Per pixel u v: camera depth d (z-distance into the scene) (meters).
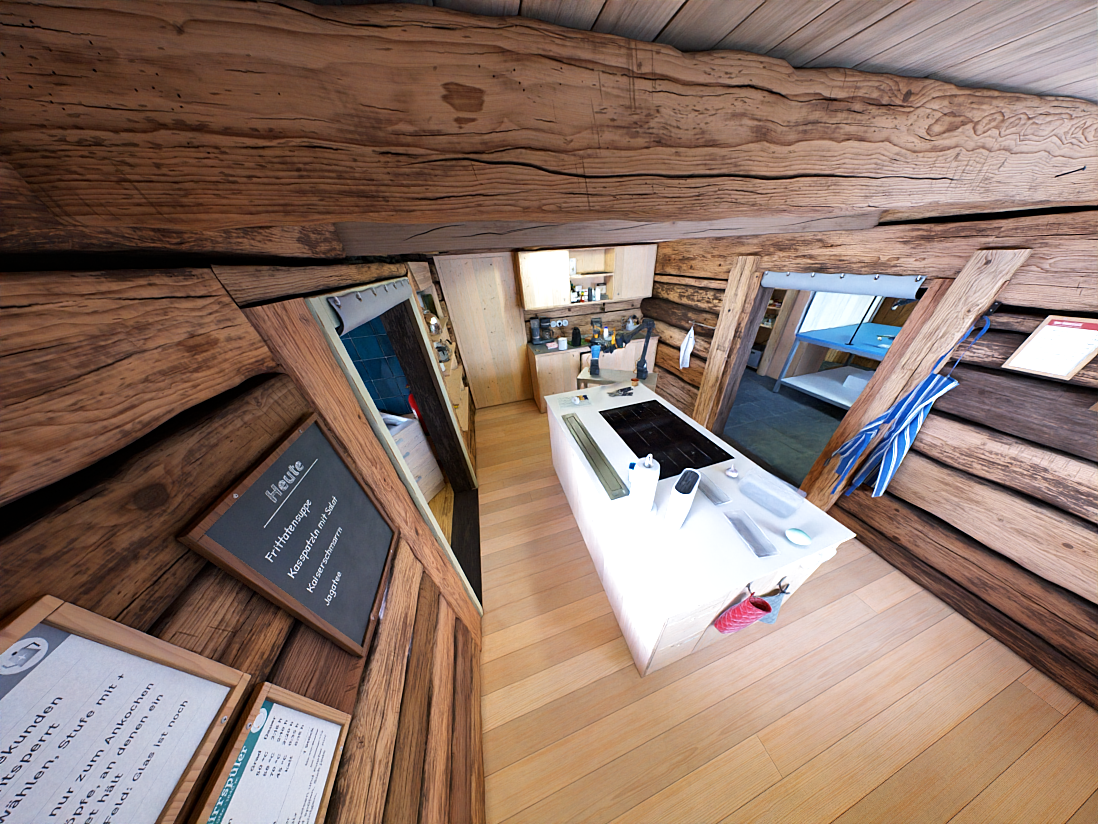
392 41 0.285
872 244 1.588
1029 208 1.134
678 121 0.395
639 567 1.004
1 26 0.224
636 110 0.375
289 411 0.534
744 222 1.313
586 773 1.155
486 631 1.618
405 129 0.320
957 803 1.047
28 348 0.243
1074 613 1.221
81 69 0.242
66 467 0.252
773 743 1.197
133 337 0.317
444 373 2.199
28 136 0.251
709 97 0.392
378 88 0.299
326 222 0.423
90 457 0.267
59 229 0.280
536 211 0.416
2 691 0.195
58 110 0.248
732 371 2.699
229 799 0.306
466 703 1.123
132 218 0.292
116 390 0.295
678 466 1.460
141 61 0.249
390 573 0.778
